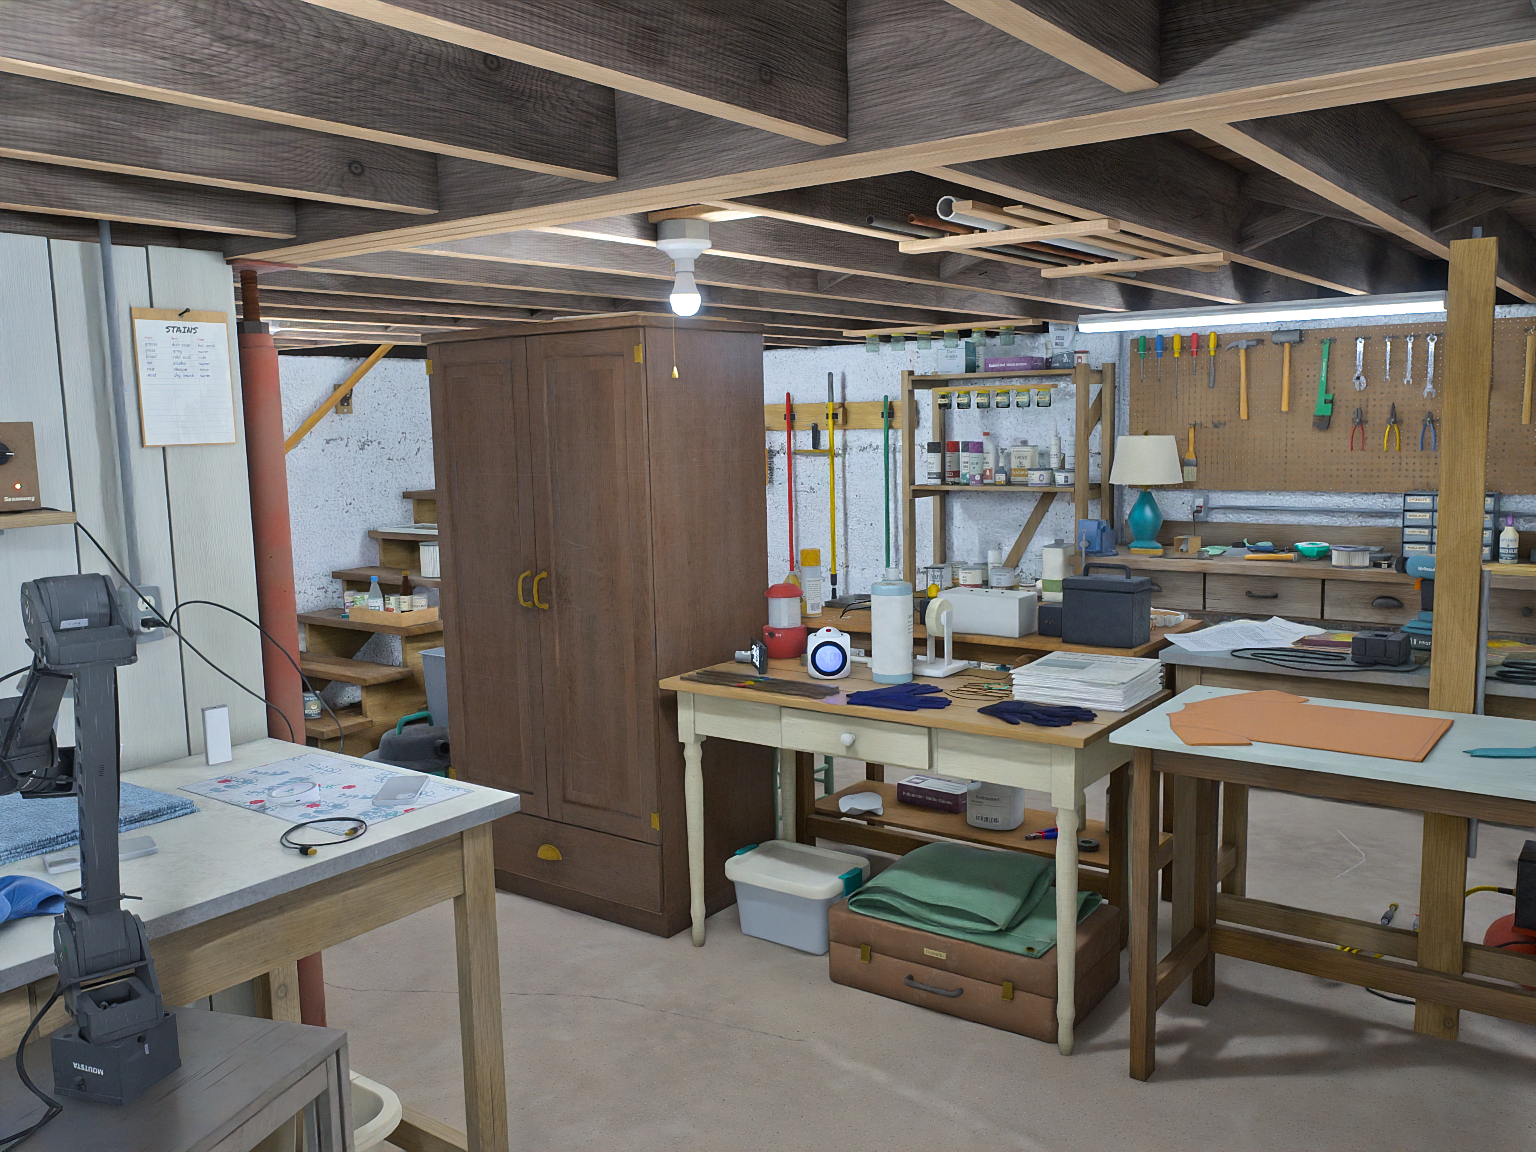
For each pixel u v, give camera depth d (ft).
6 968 5.021
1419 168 8.634
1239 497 17.794
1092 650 11.191
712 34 4.615
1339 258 12.493
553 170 5.875
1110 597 11.137
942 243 8.374
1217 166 9.311
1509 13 3.927
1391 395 16.398
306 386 20.808
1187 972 9.958
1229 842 12.369
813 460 21.962
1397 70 4.181
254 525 8.529
